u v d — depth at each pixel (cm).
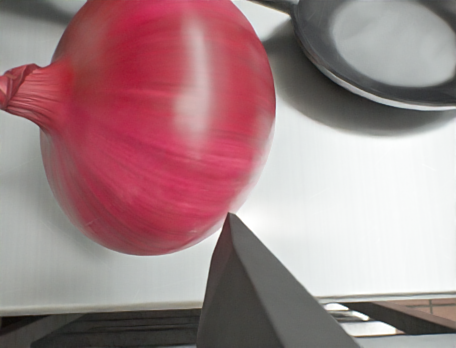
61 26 16.3
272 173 15.5
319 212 15.3
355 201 15.5
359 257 15.1
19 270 14.6
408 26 16.5
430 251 15.2
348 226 15.3
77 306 14.5
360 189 15.6
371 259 15.1
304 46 14.4
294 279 5.2
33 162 15.3
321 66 14.4
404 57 16.3
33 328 51.8
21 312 14.4
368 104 16.2
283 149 15.7
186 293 14.7
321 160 15.7
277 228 15.2
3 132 15.5
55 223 14.9
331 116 16.0
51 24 16.3
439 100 15.1
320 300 14.9
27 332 50.1
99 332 56.4
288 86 16.2
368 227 15.3
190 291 14.7
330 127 16.0
